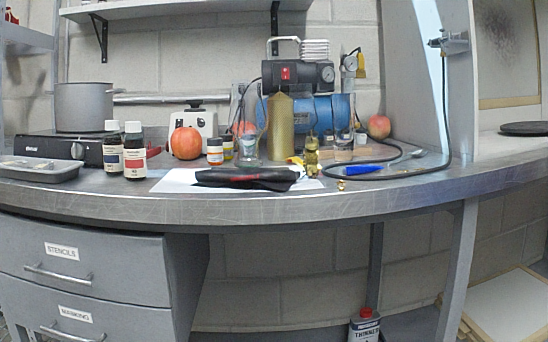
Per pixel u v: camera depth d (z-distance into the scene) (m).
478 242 1.214
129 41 1.191
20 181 0.541
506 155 0.633
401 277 1.200
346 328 1.117
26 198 0.515
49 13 1.183
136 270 0.549
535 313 0.780
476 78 0.634
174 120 0.949
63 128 0.821
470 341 0.836
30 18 1.179
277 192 0.559
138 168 0.619
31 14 1.180
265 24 1.208
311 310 1.186
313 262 1.191
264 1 1.081
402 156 0.738
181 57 1.196
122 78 1.187
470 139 0.646
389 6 1.103
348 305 1.191
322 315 1.186
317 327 1.184
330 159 0.830
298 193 0.547
